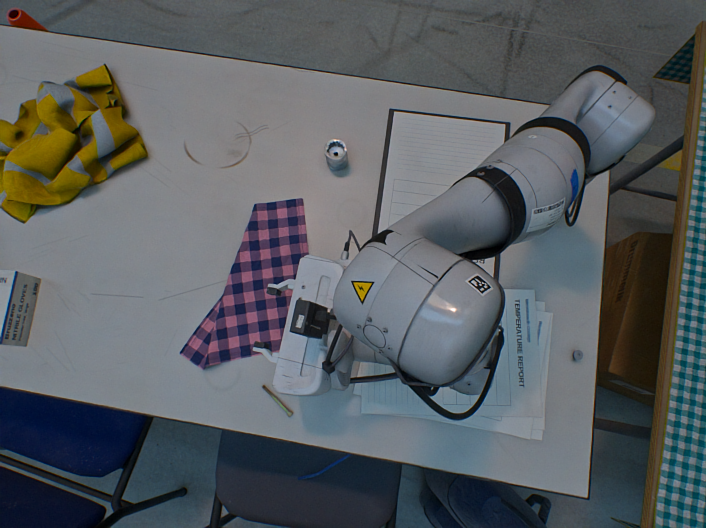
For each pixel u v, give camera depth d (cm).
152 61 98.4
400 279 33.0
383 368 83.9
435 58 179.8
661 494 79.0
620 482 147.1
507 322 85.1
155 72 97.8
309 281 72.1
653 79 176.2
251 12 185.7
